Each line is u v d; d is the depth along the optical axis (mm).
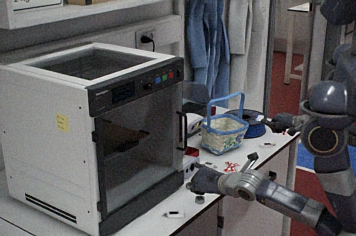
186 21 2676
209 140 1996
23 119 1486
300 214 1241
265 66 3613
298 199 1261
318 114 1081
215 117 2089
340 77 1189
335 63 1452
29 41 1868
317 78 4886
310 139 1115
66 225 1536
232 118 2106
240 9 2952
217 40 2818
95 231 1444
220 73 2975
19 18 1466
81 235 1487
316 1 4382
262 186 1303
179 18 2494
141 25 2266
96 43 1776
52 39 1956
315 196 3445
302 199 1260
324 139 1102
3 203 1658
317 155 1138
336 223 1239
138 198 1554
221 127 2124
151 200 1610
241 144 2105
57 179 1476
